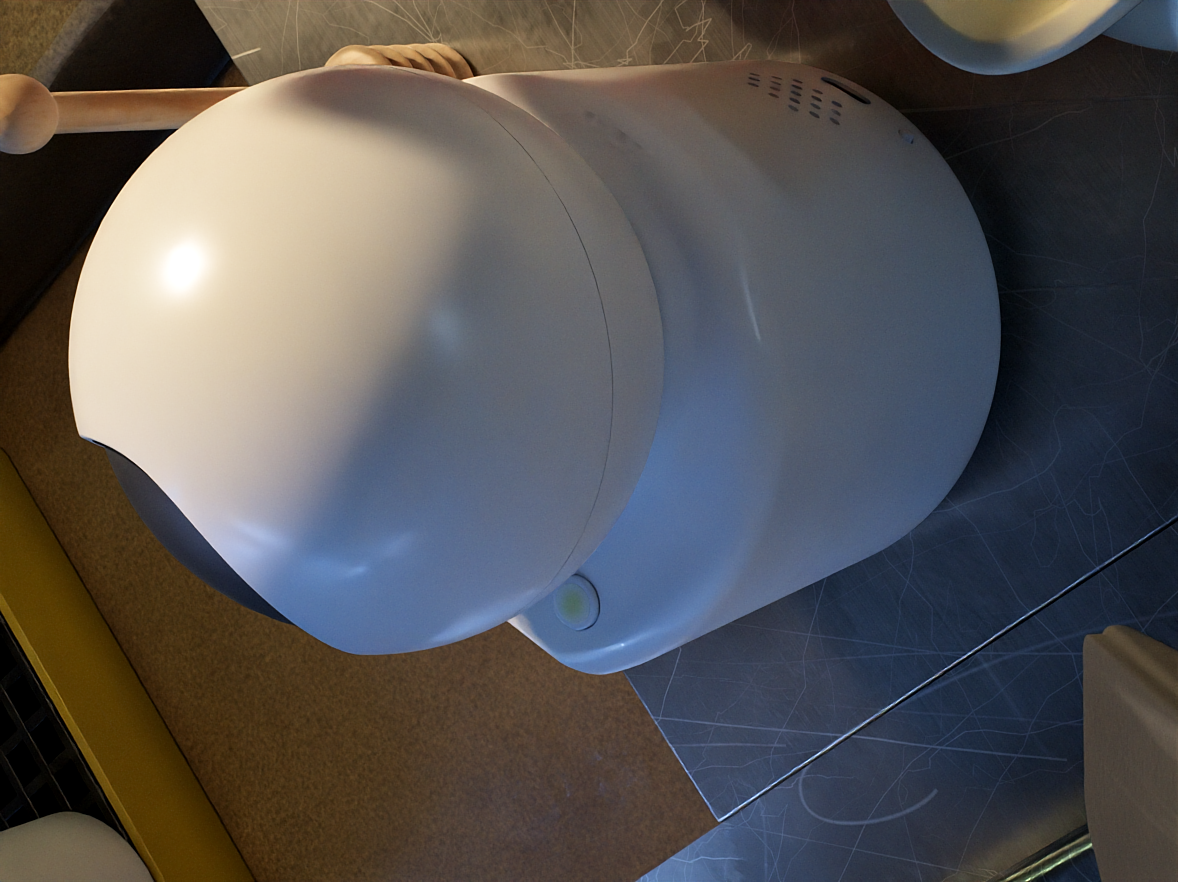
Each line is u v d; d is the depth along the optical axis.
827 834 0.385
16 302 1.855
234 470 0.235
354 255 0.232
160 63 1.632
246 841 1.828
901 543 0.364
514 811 1.639
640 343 0.253
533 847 1.634
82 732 1.779
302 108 0.245
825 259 0.291
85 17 1.527
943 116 0.345
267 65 0.430
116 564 1.861
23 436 1.902
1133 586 0.341
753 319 0.275
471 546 0.242
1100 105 0.329
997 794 0.363
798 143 0.304
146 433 0.240
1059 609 0.349
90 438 0.252
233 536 0.240
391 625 0.250
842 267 0.294
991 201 0.343
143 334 0.238
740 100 0.307
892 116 0.333
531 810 1.628
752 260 0.277
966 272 0.325
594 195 0.254
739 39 0.365
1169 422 0.332
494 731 1.636
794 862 0.390
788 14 0.358
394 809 1.716
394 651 0.261
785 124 0.307
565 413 0.242
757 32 0.362
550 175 0.248
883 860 0.379
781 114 0.310
